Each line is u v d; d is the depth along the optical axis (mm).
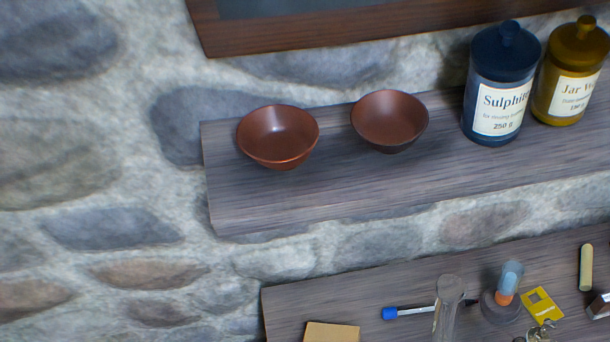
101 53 597
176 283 974
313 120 629
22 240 817
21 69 595
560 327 992
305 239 956
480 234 1058
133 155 725
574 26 630
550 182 986
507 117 631
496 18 633
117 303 1000
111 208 791
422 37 672
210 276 992
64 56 590
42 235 816
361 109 651
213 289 1021
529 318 1001
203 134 669
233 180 634
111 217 799
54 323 996
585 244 1064
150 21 588
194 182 788
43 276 893
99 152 705
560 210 1070
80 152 695
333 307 1005
